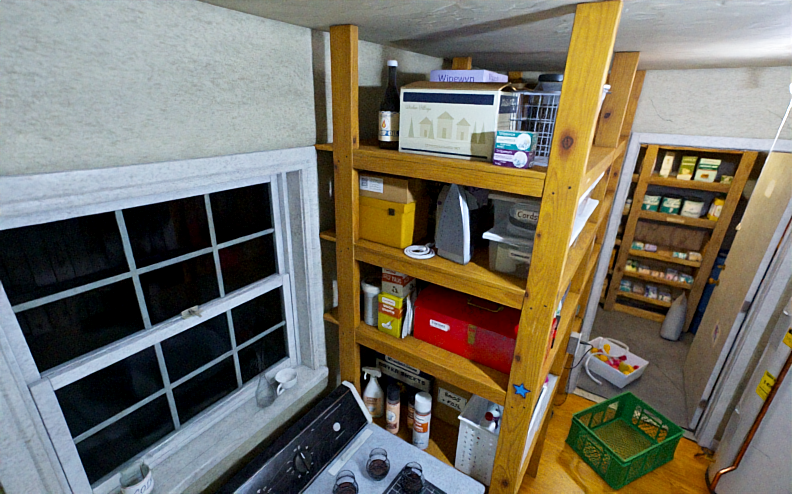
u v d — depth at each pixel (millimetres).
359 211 1431
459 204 1198
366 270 1891
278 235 1489
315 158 1423
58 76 776
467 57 1870
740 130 2127
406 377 1811
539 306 1095
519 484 1506
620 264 4242
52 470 926
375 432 1612
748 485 2170
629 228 4086
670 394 3202
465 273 1208
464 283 1213
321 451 1449
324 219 1544
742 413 2218
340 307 1573
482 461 1591
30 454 881
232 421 1422
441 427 1755
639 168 3978
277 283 1510
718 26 1052
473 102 1090
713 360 2715
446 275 1241
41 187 777
